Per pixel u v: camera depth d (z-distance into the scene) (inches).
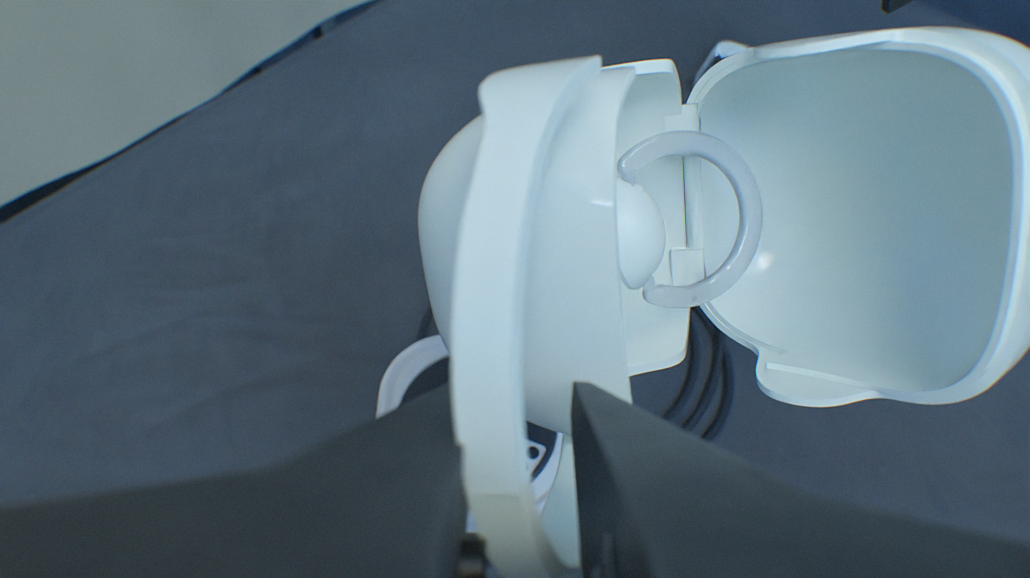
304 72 22.15
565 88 3.01
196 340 16.12
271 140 20.22
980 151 5.13
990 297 5.21
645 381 15.94
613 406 3.34
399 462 2.39
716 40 24.07
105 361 15.71
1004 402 15.98
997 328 4.24
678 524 1.97
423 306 16.94
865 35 4.32
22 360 15.64
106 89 18.41
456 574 2.53
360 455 2.44
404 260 17.77
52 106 17.62
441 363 10.54
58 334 16.08
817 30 24.68
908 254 5.84
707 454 2.65
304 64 22.39
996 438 15.43
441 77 22.27
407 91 21.78
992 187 5.11
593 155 3.83
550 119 2.84
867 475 14.79
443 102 21.54
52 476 14.10
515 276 2.52
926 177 5.57
